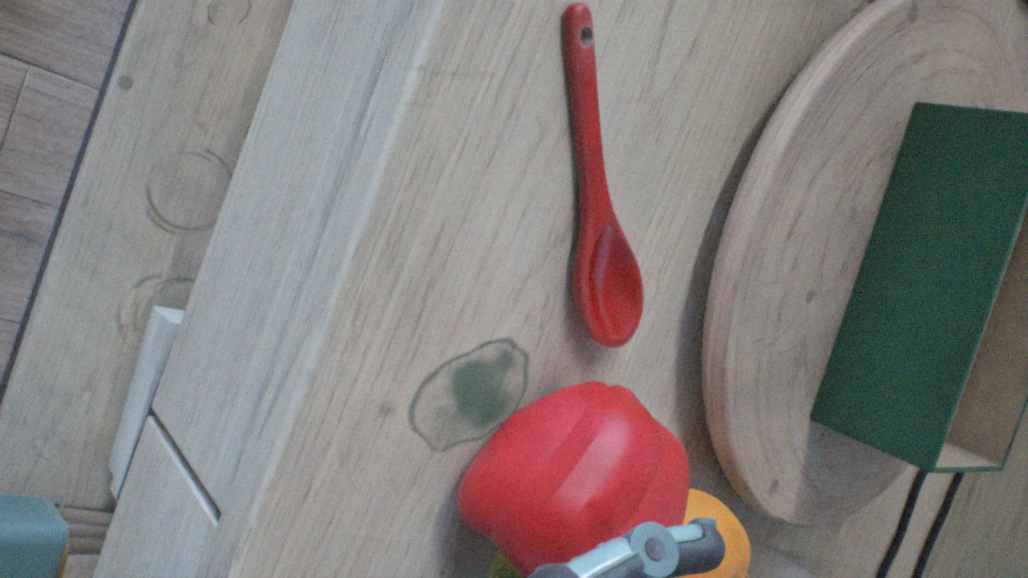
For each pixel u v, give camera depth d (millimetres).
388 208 260
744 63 349
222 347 341
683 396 387
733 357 356
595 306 319
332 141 311
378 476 287
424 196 267
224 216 376
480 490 284
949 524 662
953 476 639
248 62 764
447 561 319
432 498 306
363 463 282
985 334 438
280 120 354
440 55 257
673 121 331
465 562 326
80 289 727
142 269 756
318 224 303
